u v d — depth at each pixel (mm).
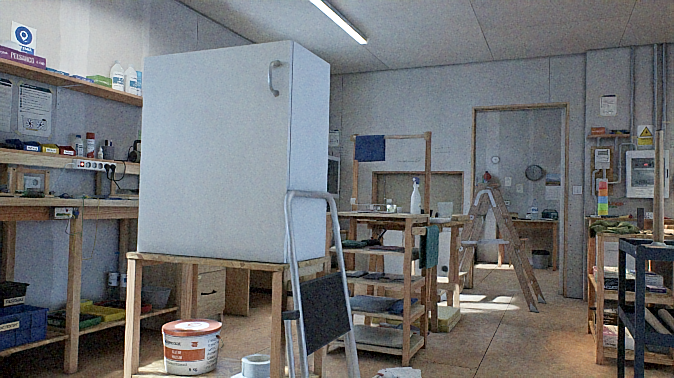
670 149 4812
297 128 1611
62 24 3174
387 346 2942
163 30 3989
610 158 5001
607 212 4826
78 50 3283
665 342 1584
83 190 3333
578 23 4405
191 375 1748
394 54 5454
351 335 1792
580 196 5198
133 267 1750
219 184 1651
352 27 4577
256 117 1603
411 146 5932
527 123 8250
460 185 5824
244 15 4429
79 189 3305
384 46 5189
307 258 1689
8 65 2671
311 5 4164
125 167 3364
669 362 2841
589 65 5117
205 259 1624
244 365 1695
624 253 2050
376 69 6078
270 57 1590
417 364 2887
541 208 8119
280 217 1555
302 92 1639
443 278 4482
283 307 1523
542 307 4665
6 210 2275
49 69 2915
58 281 3174
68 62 3217
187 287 2034
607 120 5034
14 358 2802
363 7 4177
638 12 4127
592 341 3499
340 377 2637
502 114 8411
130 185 3701
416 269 5763
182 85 1727
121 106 3614
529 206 8192
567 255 5227
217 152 1659
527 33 4691
